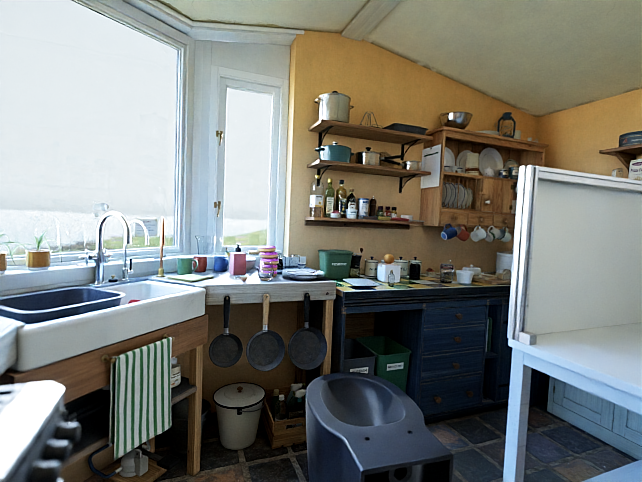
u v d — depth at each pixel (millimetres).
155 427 1383
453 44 2369
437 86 2770
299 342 1881
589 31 2016
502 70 2560
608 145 2641
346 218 2345
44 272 1442
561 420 2376
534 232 1283
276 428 1952
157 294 1776
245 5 1991
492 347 2447
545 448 2062
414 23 2234
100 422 1367
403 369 2190
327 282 1931
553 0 1846
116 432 1233
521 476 1257
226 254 2264
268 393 2325
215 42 2270
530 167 1201
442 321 2203
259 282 1829
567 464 1928
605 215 1432
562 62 2338
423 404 2190
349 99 2287
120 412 1248
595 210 1406
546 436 2187
